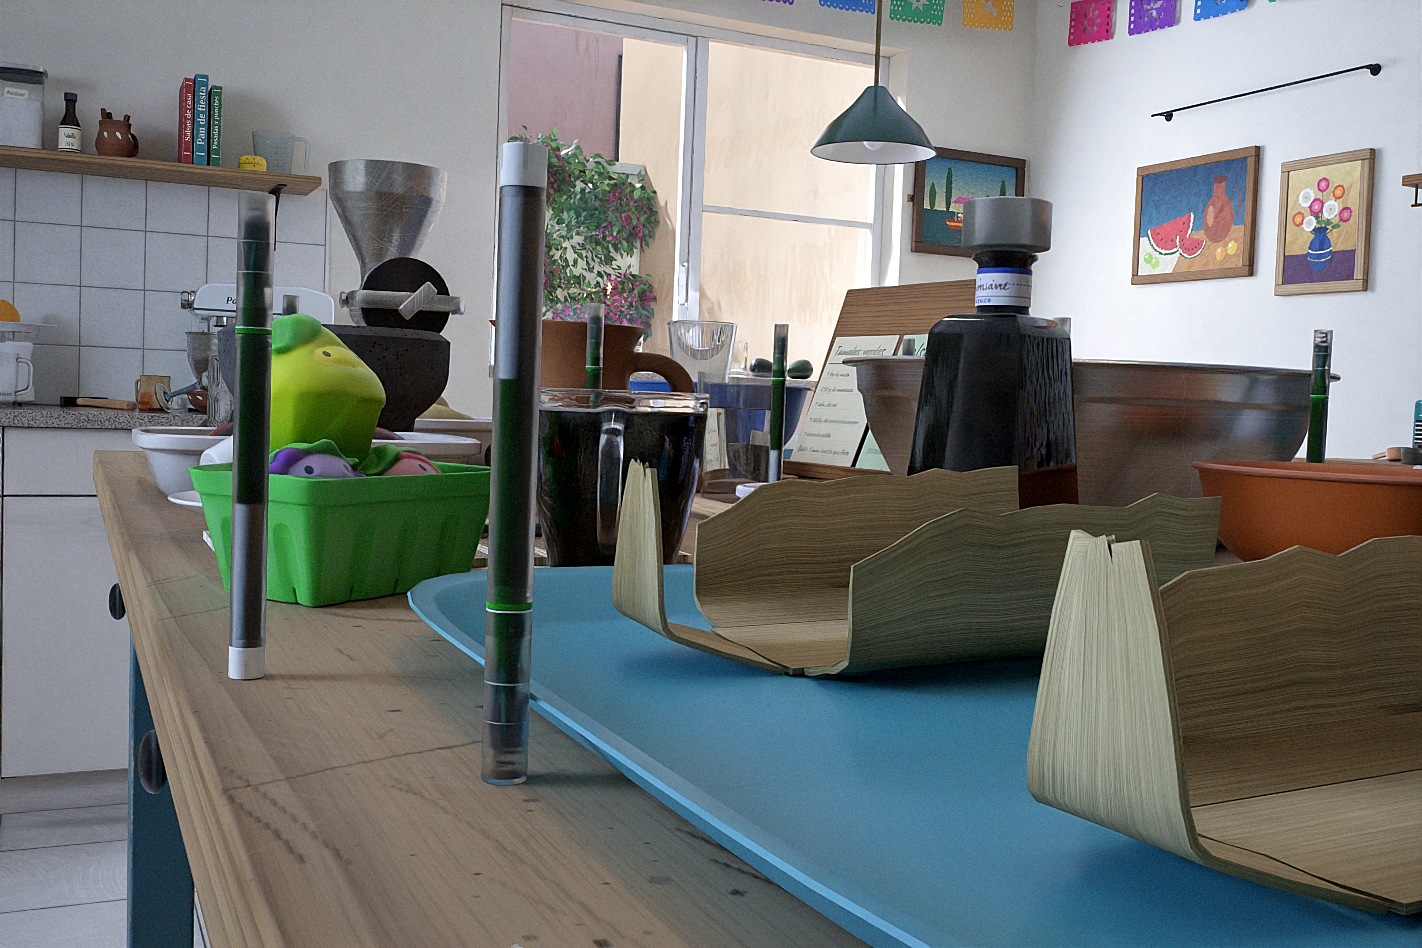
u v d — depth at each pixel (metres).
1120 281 4.188
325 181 3.588
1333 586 0.316
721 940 0.211
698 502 0.936
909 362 0.824
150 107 3.389
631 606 0.407
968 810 0.273
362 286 1.459
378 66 3.628
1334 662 0.318
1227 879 0.237
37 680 2.897
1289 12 3.612
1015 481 0.521
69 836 2.825
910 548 0.380
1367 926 0.217
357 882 0.229
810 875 0.191
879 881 0.230
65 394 3.345
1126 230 4.166
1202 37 3.892
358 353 1.101
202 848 0.292
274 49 3.509
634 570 0.404
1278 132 3.642
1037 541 0.397
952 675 0.409
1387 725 0.321
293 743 0.316
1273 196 3.656
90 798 3.023
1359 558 0.319
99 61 3.331
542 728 0.339
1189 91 3.935
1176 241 3.954
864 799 0.278
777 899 0.229
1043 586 0.400
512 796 0.282
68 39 3.298
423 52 3.678
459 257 3.759
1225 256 3.785
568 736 0.332
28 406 3.116
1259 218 3.699
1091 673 0.224
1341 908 0.225
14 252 3.274
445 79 3.709
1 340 3.141
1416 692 0.328
